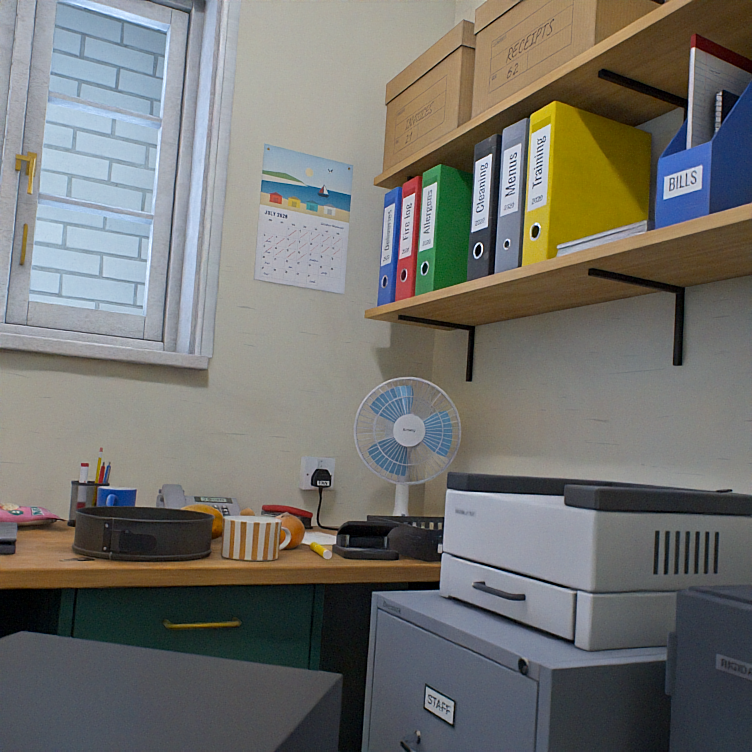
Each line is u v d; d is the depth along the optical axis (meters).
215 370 1.987
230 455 1.999
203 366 1.933
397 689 1.253
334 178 2.147
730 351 1.383
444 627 1.150
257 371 2.037
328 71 2.152
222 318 1.999
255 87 2.055
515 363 1.930
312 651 1.439
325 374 2.124
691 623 0.900
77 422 1.836
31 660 0.794
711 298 1.429
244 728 0.648
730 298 1.393
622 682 0.989
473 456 2.054
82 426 1.841
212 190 1.981
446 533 1.357
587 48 1.395
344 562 1.473
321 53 2.143
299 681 0.786
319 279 2.119
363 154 2.193
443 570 1.355
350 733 2.129
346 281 2.160
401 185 2.097
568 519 1.088
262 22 2.069
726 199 1.148
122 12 2.075
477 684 1.067
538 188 1.480
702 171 1.143
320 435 2.113
